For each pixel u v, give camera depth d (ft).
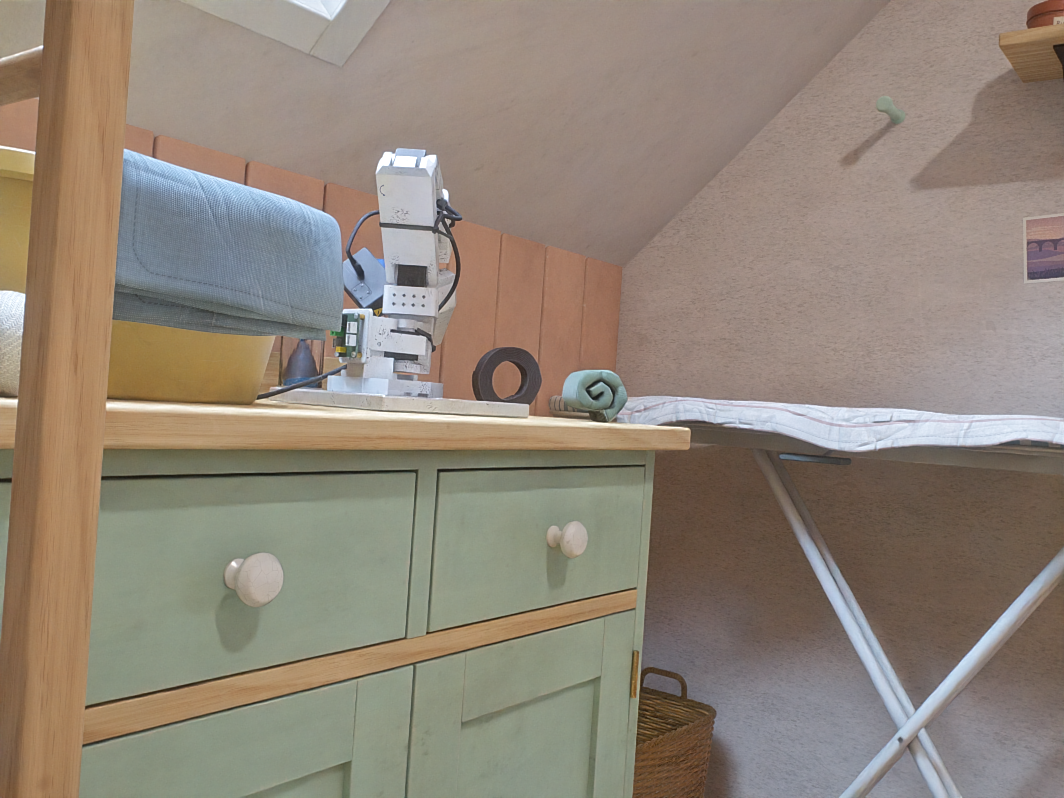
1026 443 3.598
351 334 3.060
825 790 5.271
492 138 4.532
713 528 5.726
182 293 2.113
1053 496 4.690
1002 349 4.852
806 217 5.478
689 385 5.860
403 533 2.591
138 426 1.844
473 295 5.022
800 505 4.727
